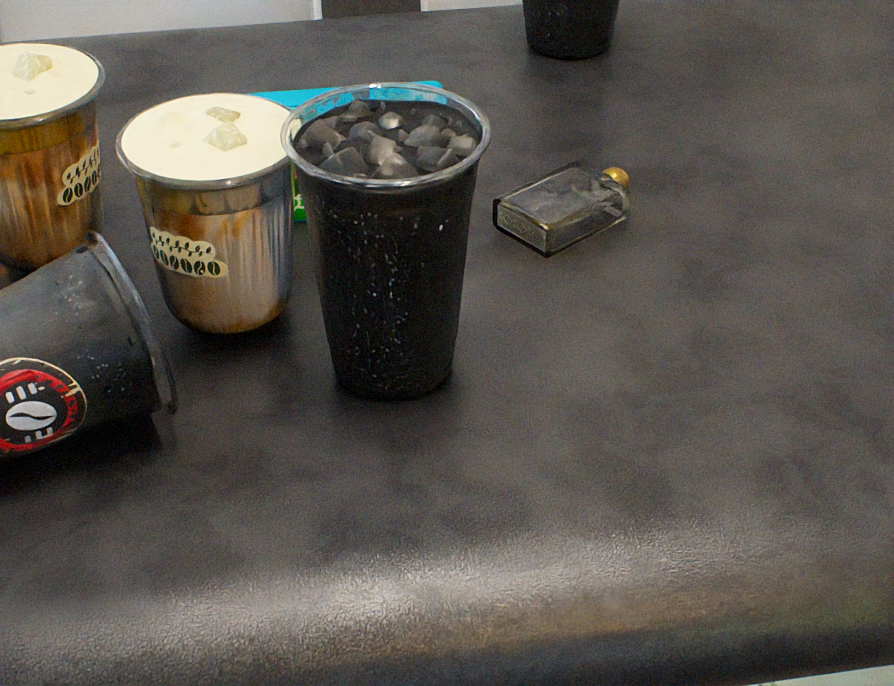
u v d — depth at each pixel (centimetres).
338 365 76.6
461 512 70.5
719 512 70.8
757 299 84.0
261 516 70.2
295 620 66.2
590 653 67.1
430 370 75.8
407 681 65.9
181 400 76.6
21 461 72.8
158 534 69.2
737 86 104.5
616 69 106.3
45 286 70.0
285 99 86.3
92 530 69.3
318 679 65.4
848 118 101.0
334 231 70.0
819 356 79.8
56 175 80.6
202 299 77.5
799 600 68.7
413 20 113.9
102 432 74.6
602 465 72.9
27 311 69.2
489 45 109.7
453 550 68.8
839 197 92.7
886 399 76.9
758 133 99.2
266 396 76.9
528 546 69.1
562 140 98.2
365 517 70.2
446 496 71.3
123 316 69.4
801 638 68.6
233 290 77.2
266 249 76.6
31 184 80.3
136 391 70.7
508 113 101.1
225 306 77.7
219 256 75.6
